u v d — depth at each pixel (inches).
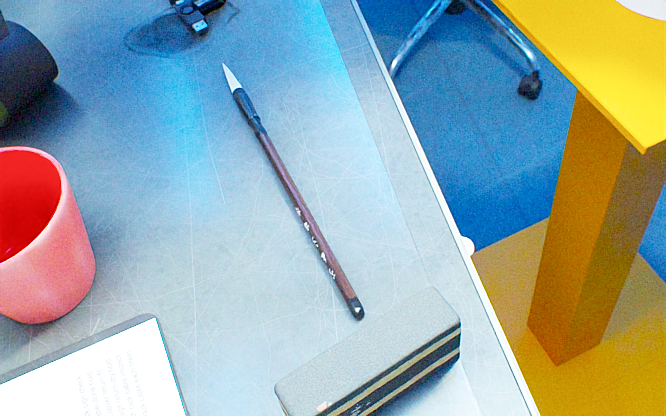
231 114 25.61
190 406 19.26
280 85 26.23
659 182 38.21
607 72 26.62
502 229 61.51
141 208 23.48
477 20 77.65
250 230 22.50
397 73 74.09
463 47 75.37
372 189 22.96
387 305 20.45
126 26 29.19
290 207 22.87
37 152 20.15
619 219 39.36
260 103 25.78
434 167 66.28
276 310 20.72
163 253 22.32
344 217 22.43
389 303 20.48
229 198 23.35
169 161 24.58
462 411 18.42
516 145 66.82
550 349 52.91
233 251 22.10
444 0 71.72
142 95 26.67
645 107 25.43
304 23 28.16
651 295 55.92
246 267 21.70
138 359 20.08
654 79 26.17
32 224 22.31
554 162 65.19
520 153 66.21
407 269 21.08
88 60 28.18
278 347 20.02
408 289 20.68
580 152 37.80
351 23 27.75
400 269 21.11
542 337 53.44
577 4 29.01
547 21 28.60
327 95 25.68
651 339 53.81
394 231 21.92
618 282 46.26
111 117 26.15
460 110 70.14
